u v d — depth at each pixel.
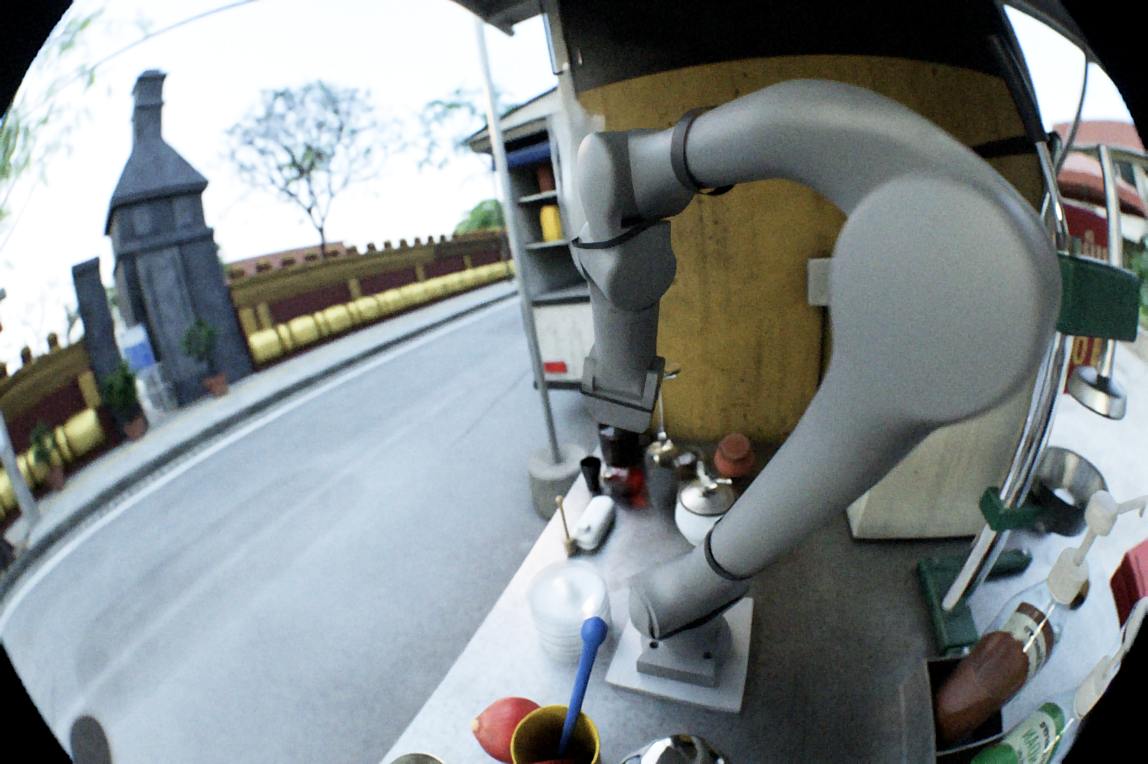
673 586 0.302
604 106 0.601
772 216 0.570
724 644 0.343
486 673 0.378
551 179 2.301
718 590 0.259
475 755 0.280
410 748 0.284
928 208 0.061
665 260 0.276
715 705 0.291
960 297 0.059
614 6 0.507
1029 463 0.185
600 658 0.382
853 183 0.106
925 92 0.357
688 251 0.654
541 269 2.694
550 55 0.469
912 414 0.080
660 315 0.724
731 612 0.392
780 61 0.451
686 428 0.796
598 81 0.584
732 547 0.210
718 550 0.227
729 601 0.321
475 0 0.546
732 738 0.261
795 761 0.216
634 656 0.366
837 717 0.241
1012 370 0.050
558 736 0.269
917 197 0.063
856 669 0.281
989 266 0.050
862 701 0.244
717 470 0.684
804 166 0.117
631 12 0.503
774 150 0.121
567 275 3.106
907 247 0.069
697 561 0.263
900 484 0.390
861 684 0.262
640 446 0.765
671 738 0.139
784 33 0.424
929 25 0.286
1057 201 0.133
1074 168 0.995
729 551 0.214
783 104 0.107
